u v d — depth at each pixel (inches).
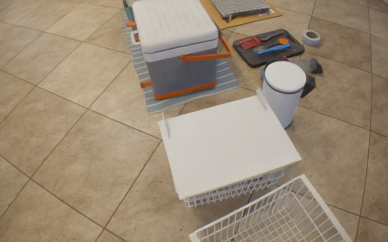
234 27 68.19
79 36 71.25
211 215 38.88
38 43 71.51
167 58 45.40
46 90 58.62
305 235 35.54
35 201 41.59
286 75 40.58
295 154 33.54
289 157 33.35
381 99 50.08
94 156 46.68
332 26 67.09
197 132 36.90
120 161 45.75
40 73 62.65
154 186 42.47
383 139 44.09
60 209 40.61
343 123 47.18
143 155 46.22
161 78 48.66
